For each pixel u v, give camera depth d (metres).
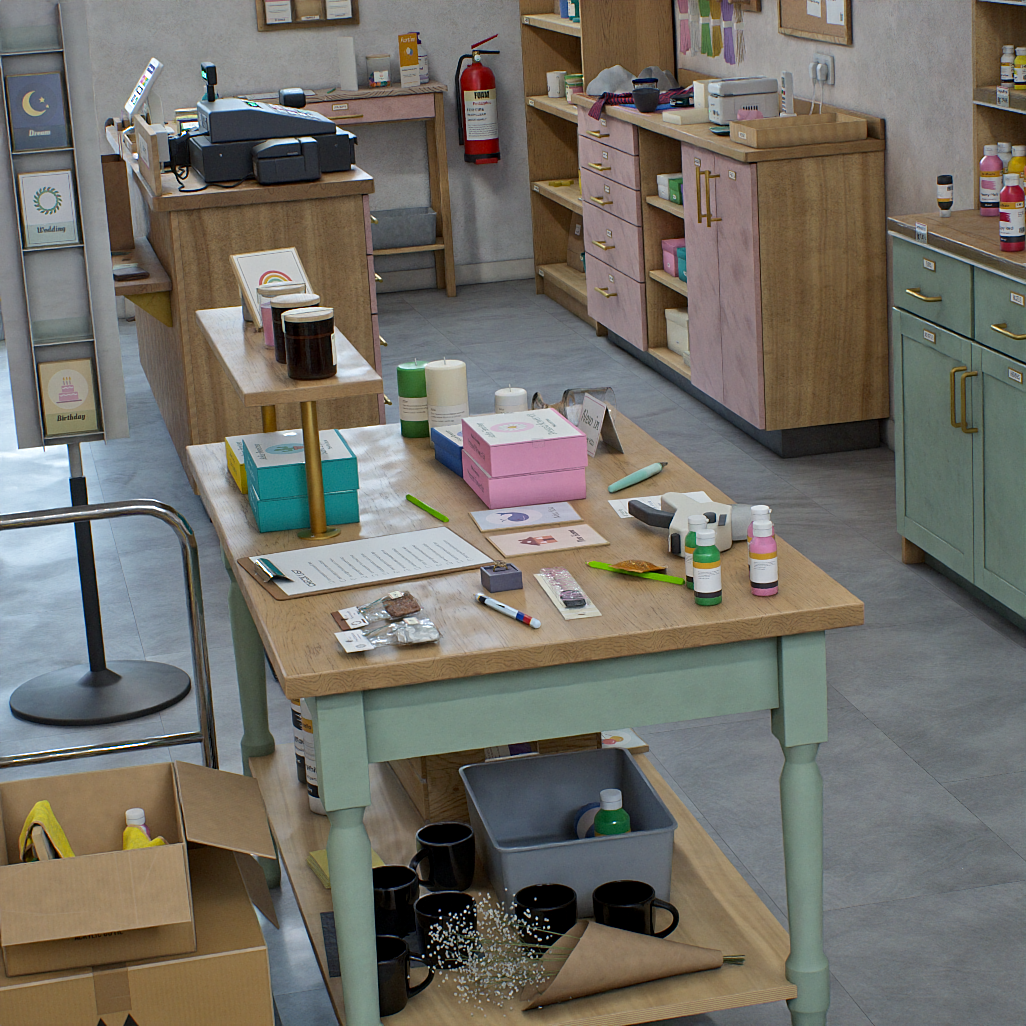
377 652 3.062
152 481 7.323
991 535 5.434
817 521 6.461
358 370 3.564
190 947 3.112
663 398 7.993
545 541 3.493
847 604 3.139
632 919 3.396
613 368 8.496
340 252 6.687
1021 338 5.095
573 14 9.214
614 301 8.567
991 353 5.307
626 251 8.328
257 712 4.270
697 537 3.152
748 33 8.044
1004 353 5.280
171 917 2.996
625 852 3.530
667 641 3.094
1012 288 5.169
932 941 3.994
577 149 9.880
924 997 3.805
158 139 6.672
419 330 9.390
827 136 6.945
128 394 8.564
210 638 5.797
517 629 3.118
